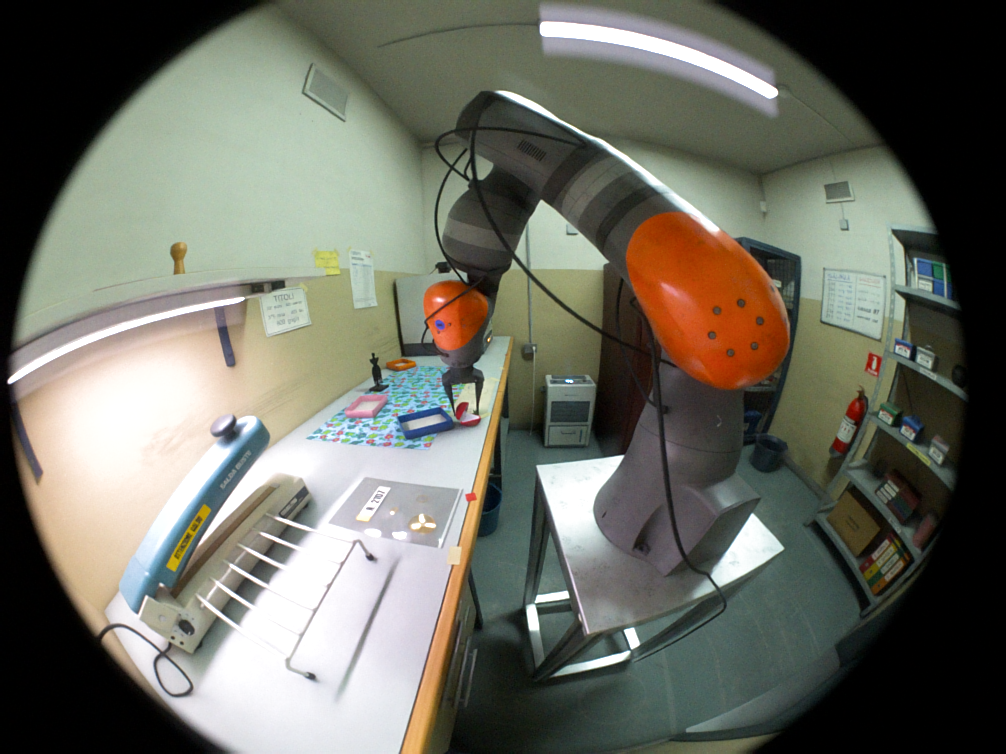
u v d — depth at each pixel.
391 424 0.775
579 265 1.828
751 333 0.162
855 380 0.744
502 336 2.090
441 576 0.319
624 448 1.612
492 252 0.415
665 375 0.347
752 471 1.449
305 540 0.357
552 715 0.385
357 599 0.267
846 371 0.827
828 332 0.971
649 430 0.332
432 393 0.998
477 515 0.442
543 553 0.653
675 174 1.384
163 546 0.135
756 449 1.481
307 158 0.600
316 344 0.874
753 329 0.160
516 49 0.513
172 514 0.174
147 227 0.195
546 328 2.050
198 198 0.295
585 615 0.243
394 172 1.249
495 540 1.286
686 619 0.375
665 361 0.300
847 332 0.784
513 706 0.442
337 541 0.366
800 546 0.711
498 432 1.469
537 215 1.714
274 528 0.339
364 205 1.042
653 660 0.525
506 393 2.210
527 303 1.991
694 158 1.270
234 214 0.425
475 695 0.495
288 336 0.732
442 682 0.170
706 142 1.018
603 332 0.267
